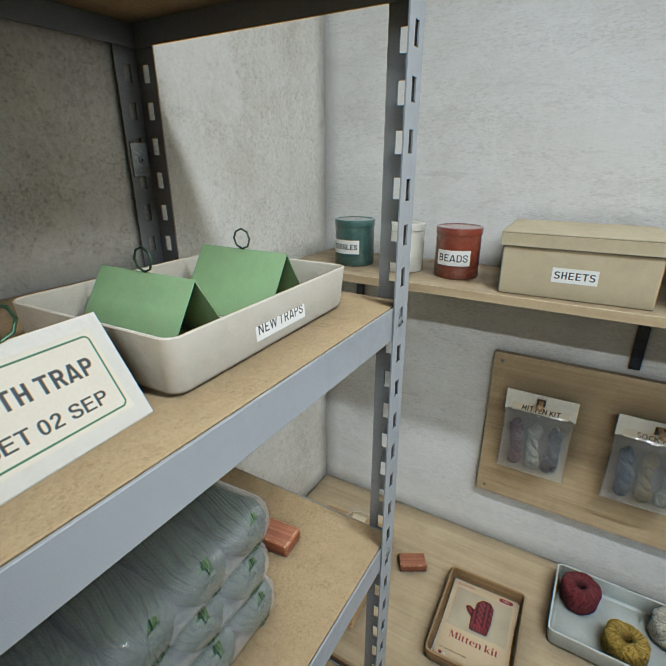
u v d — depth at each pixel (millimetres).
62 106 597
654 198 840
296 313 447
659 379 928
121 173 685
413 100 475
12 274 582
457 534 1262
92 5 571
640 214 859
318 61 1060
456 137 982
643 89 801
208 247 526
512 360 1054
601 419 993
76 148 622
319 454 1441
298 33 980
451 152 997
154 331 378
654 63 783
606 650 939
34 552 205
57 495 236
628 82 808
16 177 565
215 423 302
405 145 474
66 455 261
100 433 280
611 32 799
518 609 1043
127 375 309
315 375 402
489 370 1109
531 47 864
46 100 579
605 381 965
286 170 1031
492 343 1084
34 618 211
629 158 841
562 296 771
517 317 1035
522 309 1024
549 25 840
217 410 316
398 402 609
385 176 529
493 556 1192
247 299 485
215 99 816
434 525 1293
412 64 452
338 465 1473
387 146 517
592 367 986
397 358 598
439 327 1141
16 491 236
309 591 606
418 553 1174
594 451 1023
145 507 258
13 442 242
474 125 957
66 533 217
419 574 1140
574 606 1027
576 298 762
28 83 558
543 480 1107
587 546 1121
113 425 289
